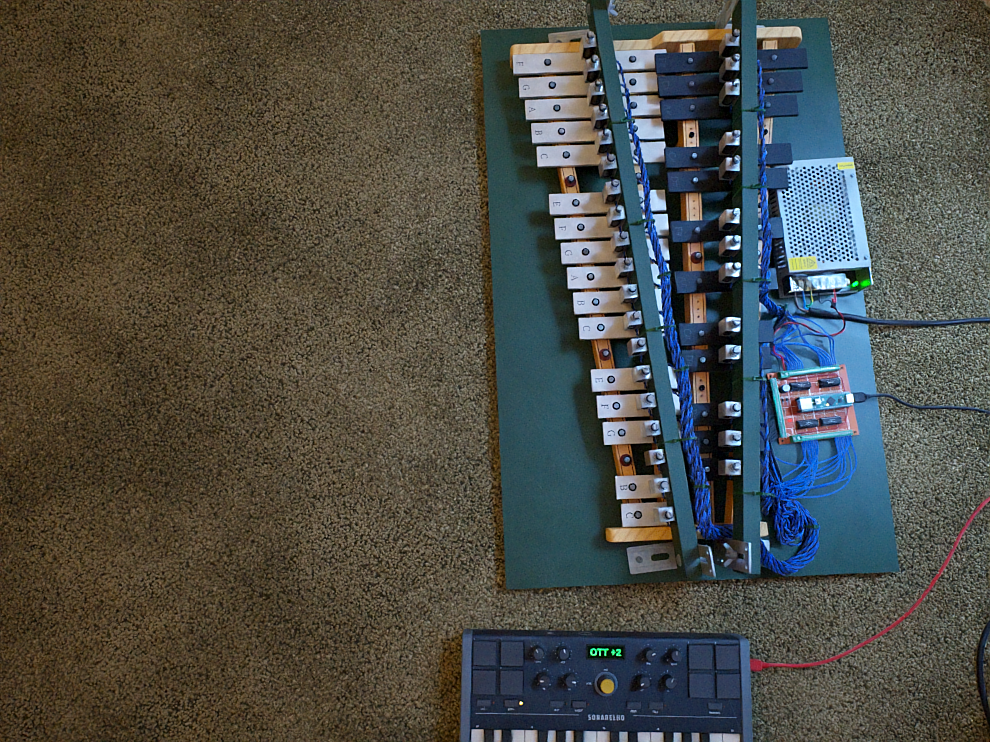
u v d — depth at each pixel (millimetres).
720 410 816
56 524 885
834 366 888
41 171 957
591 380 864
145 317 926
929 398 912
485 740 804
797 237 916
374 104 970
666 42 918
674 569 860
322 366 915
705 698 815
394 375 911
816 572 860
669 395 812
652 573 859
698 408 840
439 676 858
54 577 875
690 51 921
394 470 896
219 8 995
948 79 981
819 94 957
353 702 853
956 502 890
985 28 993
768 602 872
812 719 851
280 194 952
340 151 960
